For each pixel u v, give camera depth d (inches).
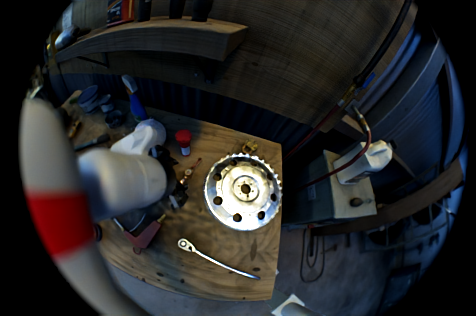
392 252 40.08
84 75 17.29
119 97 25.50
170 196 8.56
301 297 27.21
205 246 12.14
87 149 12.23
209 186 15.81
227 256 12.04
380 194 60.56
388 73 11.76
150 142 6.45
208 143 20.41
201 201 15.22
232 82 16.30
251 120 27.96
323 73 12.94
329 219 17.76
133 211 11.46
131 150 5.86
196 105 26.68
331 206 17.88
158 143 15.39
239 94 17.71
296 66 13.15
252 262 12.17
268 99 17.69
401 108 12.23
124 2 3.50
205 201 15.38
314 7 7.05
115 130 16.12
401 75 10.19
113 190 2.68
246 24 10.11
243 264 11.80
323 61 11.75
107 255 6.36
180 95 24.91
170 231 11.90
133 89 12.63
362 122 12.74
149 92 24.62
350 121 20.19
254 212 15.12
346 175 18.59
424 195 9.26
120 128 16.67
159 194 5.81
